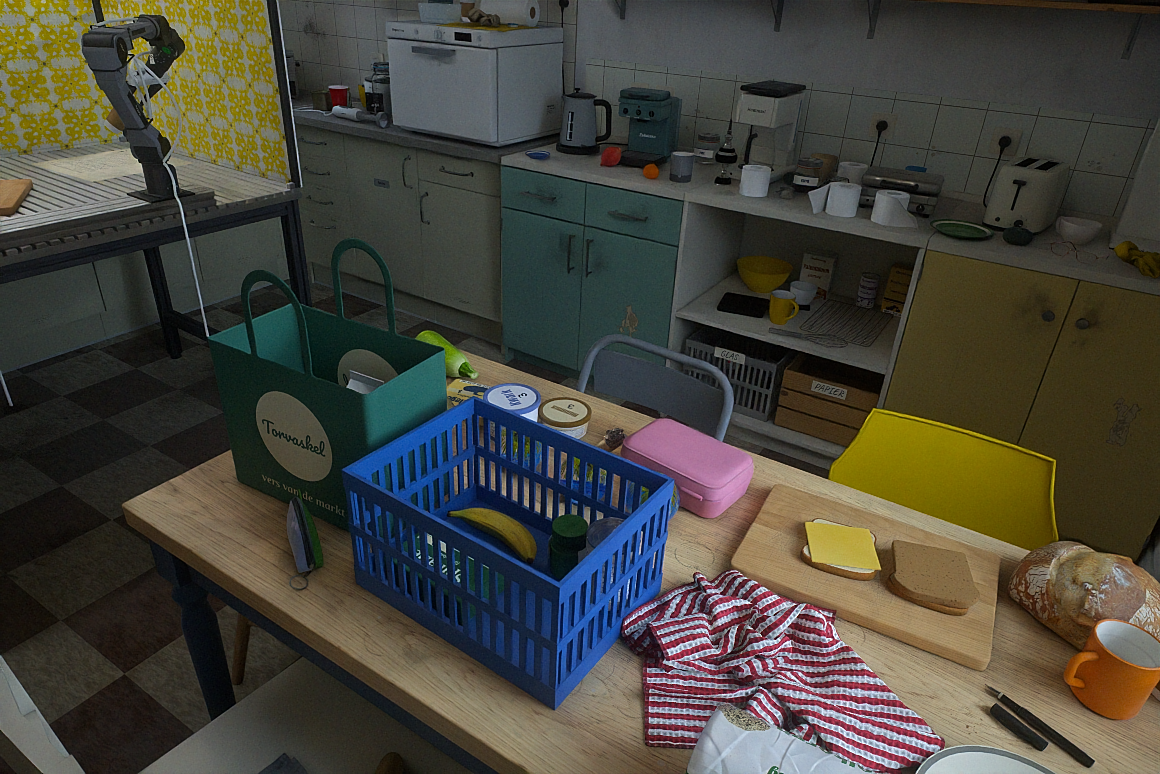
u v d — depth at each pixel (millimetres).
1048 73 2424
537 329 3240
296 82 3958
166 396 3042
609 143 3298
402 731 1244
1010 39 2444
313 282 4166
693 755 761
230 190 2377
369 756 1203
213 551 1156
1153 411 2104
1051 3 2197
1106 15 2293
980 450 1479
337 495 1181
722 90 3008
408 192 3436
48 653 1914
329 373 1350
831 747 867
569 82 3364
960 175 2665
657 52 3101
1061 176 2277
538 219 3013
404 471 1112
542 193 2954
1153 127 2328
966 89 2563
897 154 2749
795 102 2721
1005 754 880
